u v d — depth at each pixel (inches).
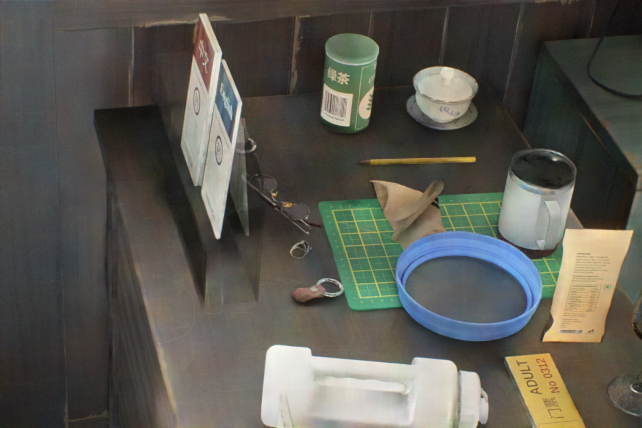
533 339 68.60
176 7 79.41
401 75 86.36
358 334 67.86
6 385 93.16
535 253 72.91
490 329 67.16
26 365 92.56
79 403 96.05
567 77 82.77
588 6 86.88
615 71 83.66
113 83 81.39
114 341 89.17
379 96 84.57
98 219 87.02
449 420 60.69
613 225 78.92
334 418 60.82
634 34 89.14
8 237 85.91
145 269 70.34
